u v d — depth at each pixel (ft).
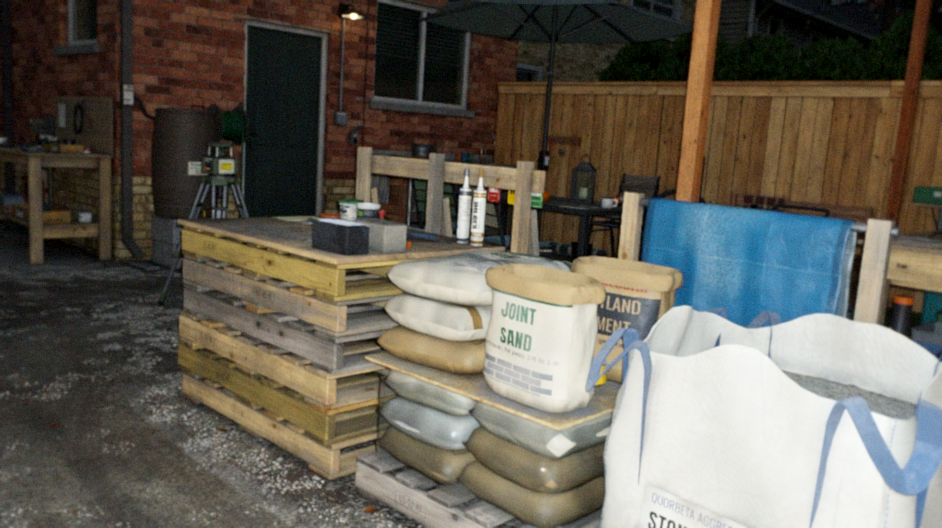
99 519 7.788
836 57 25.833
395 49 32.176
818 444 5.335
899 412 6.668
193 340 11.016
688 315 7.172
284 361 9.401
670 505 6.050
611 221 26.783
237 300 10.280
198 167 20.855
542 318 6.990
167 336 14.498
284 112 24.942
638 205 9.374
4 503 7.983
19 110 26.528
